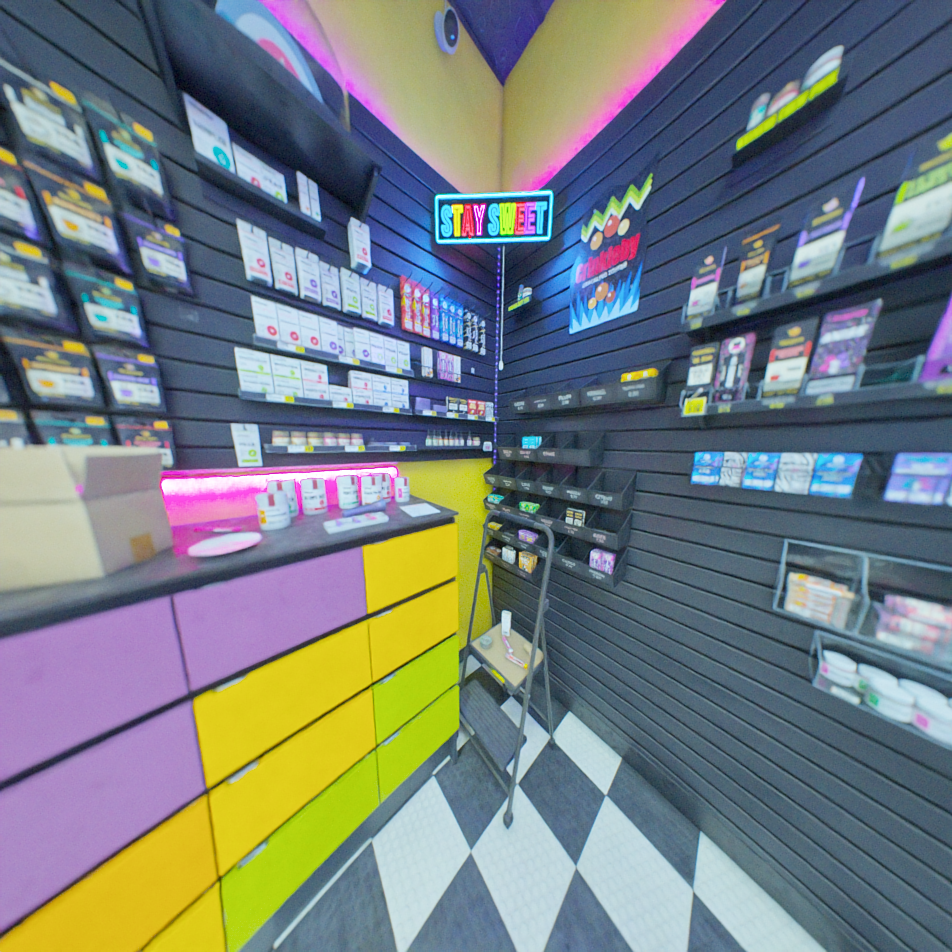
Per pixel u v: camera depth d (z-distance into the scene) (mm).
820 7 752
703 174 910
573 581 1446
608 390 1052
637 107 1032
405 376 1266
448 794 1193
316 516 984
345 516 941
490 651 1285
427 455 1452
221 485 929
